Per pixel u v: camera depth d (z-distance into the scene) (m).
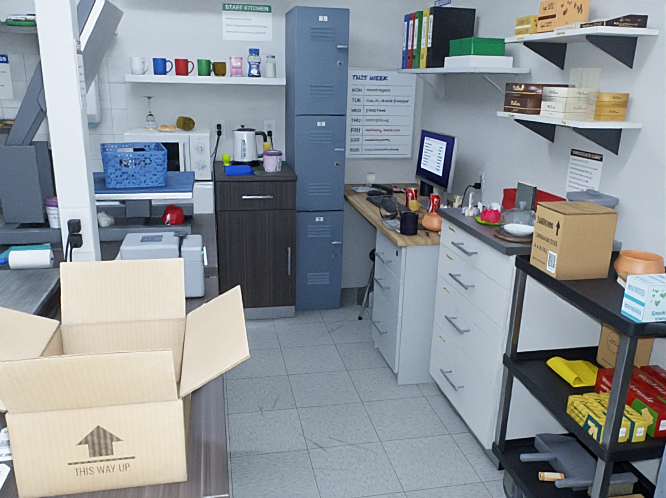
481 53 2.619
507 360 1.919
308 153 3.354
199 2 3.416
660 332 1.304
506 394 1.966
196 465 0.808
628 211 1.983
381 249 2.919
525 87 2.209
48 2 1.304
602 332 1.921
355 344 3.222
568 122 1.930
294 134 3.328
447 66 2.844
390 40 3.703
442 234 2.502
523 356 1.971
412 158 3.953
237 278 3.354
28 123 1.800
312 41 3.176
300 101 3.258
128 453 0.745
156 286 0.978
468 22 2.983
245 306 3.415
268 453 2.272
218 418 0.920
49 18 1.314
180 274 0.987
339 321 3.522
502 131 2.816
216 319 0.899
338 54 3.225
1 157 1.794
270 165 3.304
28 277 1.352
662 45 1.808
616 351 1.858
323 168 3.398
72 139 1.398
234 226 3.260
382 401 2.658
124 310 0.967
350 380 2.836
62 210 1.437
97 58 1.911
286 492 2.060
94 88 3.318
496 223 2.190
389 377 2.874
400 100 3.818
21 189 1.833
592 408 1.569
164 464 0.760
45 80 1.349
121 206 2.135
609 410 1.437
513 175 2.729
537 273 1.721
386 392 2.735
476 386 2.226
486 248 2.102
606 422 1.450
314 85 3.244
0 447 0.835
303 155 3.352
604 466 1.466
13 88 3.346
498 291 2.025
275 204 3.271
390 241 2.765
